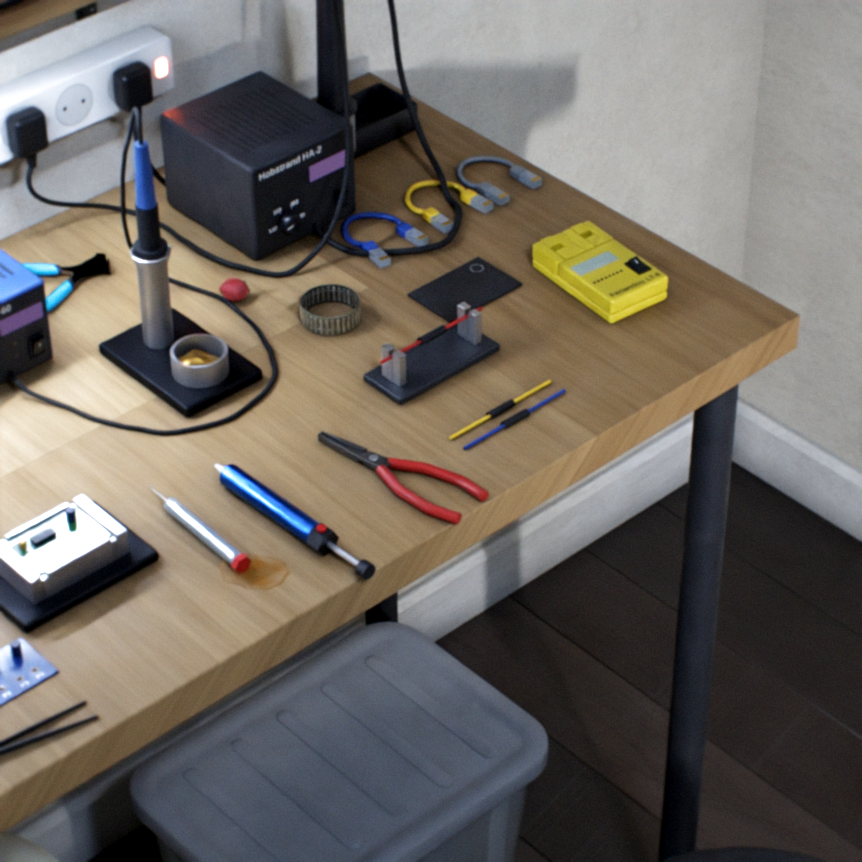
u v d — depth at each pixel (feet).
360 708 8.754
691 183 10.026
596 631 10.257
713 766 9.639
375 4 8.226
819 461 10.694
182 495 6.558
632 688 9.988
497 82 8.862
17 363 6.928
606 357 7.044
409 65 8.488
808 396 10.633
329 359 7.041
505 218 7.622
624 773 9.611
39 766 5.769
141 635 6.125
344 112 7.293
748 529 10.774
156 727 5.988
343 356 7.052
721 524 7.668
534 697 9.948
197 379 6.850
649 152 9.720
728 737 9.765
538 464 6.658
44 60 7.341
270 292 7.308
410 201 7.669
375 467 6.619
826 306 10.298
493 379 6.962
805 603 10.390
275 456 6.689
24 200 7.547
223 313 7.223
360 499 6.543
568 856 9.271
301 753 8.590
